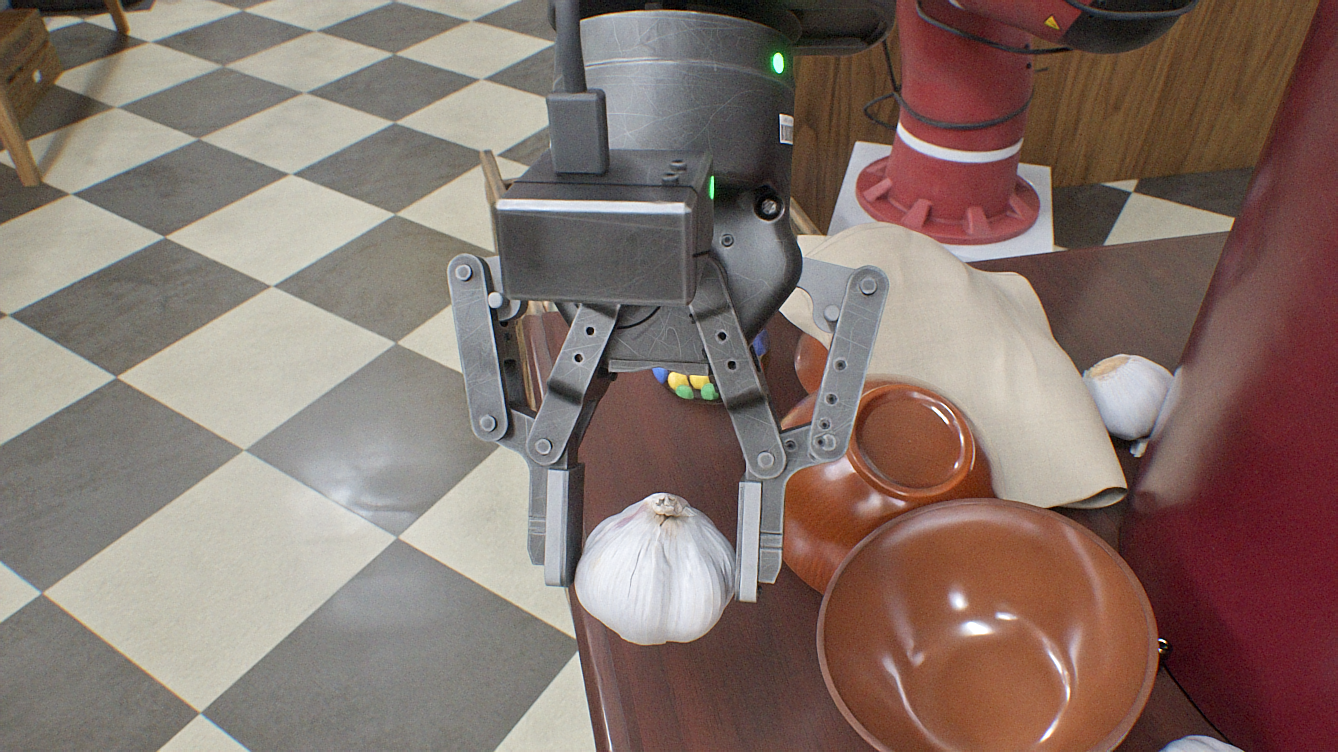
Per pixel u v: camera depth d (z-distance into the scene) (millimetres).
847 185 1152
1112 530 477
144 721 1067
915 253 537
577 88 205
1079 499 463
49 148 2132
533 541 306
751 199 288
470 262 300
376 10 2836
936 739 380
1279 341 324
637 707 399
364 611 1184
